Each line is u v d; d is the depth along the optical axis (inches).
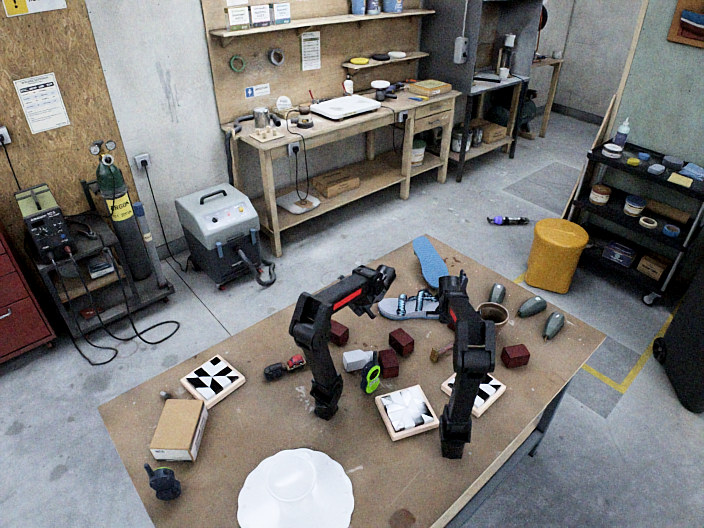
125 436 48.08
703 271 82.15
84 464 76.91
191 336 103.83
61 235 85.49
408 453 47.35
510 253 132.89
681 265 117.34
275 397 53.03
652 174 102.20
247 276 122.46
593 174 129.51
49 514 69.05
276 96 127.83
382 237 138.96
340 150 155.69
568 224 116.87
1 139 85.19
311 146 119.17
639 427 84.55
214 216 106.59
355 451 47.49
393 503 42.92
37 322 91.46
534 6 157.03
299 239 137.53
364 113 128.87
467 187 167.57
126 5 91.91
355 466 46.09
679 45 99.00
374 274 47.15
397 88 146.09
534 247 116.94
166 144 113.28
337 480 44.54
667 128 108.94
